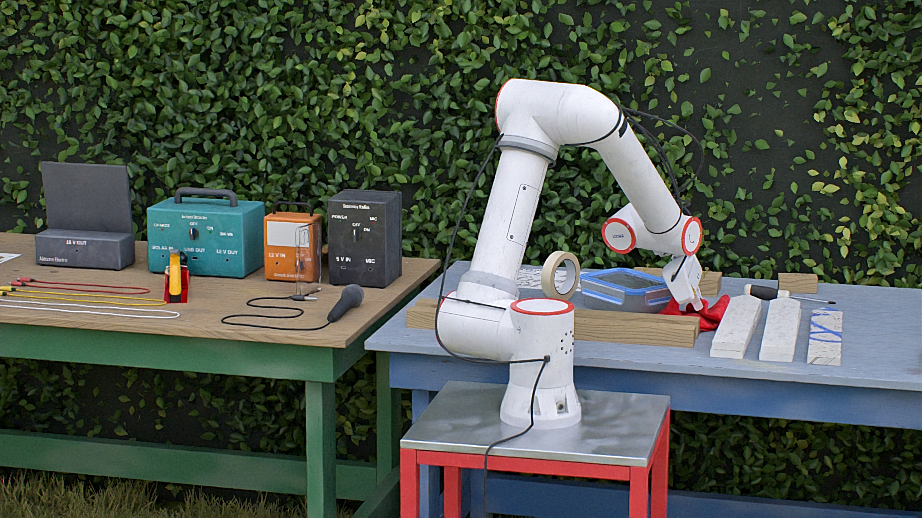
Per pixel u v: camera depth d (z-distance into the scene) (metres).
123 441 4.548
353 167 4.473
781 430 4.349
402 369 3.692
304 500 4.660
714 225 4.280
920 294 4.060
